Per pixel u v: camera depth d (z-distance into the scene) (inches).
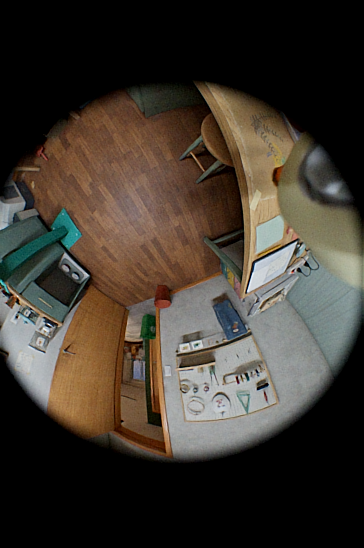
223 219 34.04
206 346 30.53
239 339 26.80
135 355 148.01
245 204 6.94
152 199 27.04
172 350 34.32
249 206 6.59
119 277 47.34
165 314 49.58
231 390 14.89
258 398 8.96
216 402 13.15
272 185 4.81
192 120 8.91
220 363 23.29
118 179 20.31
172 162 19.46
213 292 46.47
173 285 56.45
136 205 27.45
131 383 107.58
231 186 25.10
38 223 15.13
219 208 30.99
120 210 27.39
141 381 110.09
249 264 11.63
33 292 12.25
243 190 6.03
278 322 22.52
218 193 27.12
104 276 45.43
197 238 38.91
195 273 52.24
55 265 27.45
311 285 13.20
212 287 48.75
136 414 28.80
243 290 16.46
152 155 17.14
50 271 25.44
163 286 53.86
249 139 2.38
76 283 41.14
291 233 8.54
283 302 25.52
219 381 18.76
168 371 27.51
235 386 15.38
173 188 25.41
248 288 15.37
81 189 18.29
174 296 55.86
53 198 15.21
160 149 16.05
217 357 25.28
